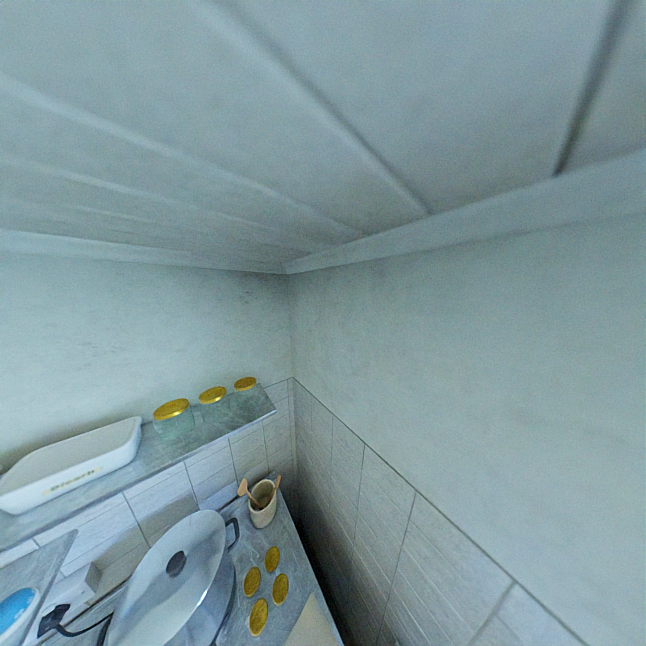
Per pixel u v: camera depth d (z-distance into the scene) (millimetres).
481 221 206
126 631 359
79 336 392
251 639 486
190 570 435
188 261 477
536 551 232
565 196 156
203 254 473
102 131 108
